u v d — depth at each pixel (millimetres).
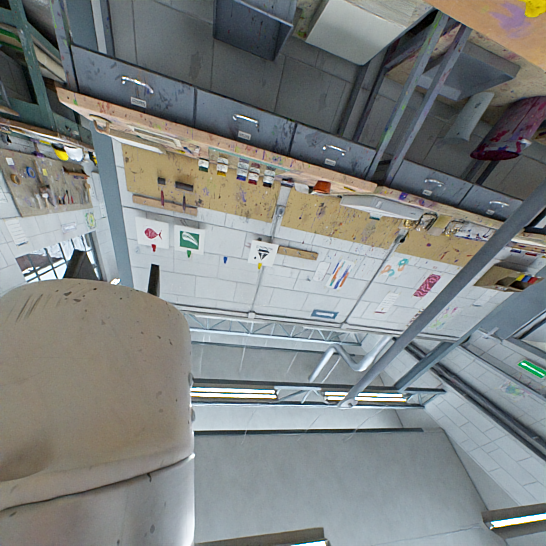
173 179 1453
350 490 3160
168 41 1081
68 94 769
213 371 4628
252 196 1571
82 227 3681
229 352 4997
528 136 1156
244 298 2165
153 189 1478
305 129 932
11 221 2317
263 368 4972
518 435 3174
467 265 311
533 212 256
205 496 2714
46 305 51
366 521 2983
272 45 1008
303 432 3457
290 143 971
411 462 3637
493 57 928
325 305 2341
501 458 3377
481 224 1284
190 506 51
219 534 2543
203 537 2495
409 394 4132
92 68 761
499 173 1654
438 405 4290
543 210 1844
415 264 2122
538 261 2259
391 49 1130
